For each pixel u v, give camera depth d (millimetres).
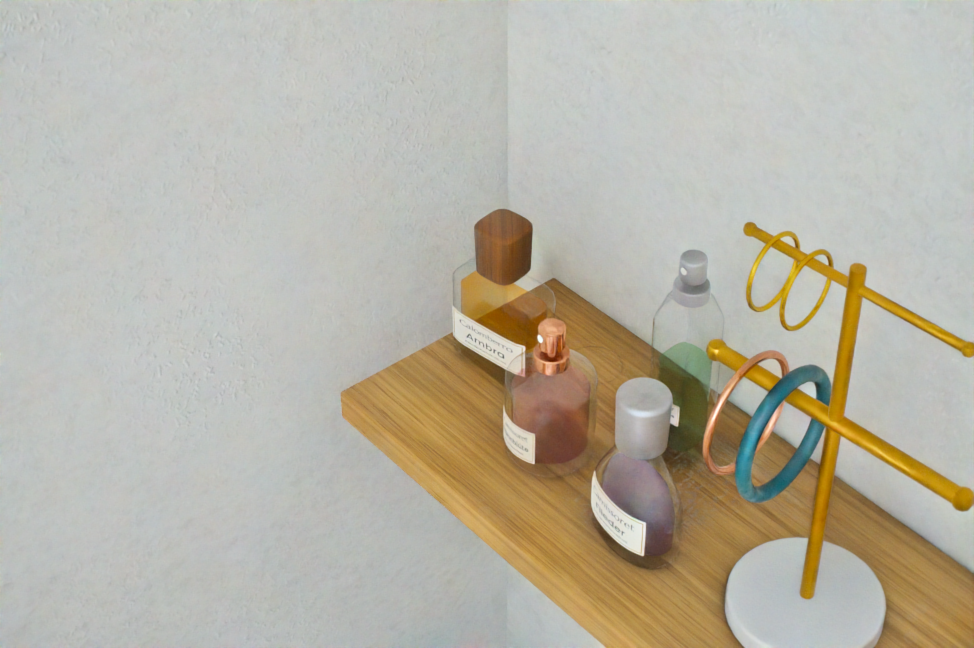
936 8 760
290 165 964
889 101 807
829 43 823
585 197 1039
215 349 991
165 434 995
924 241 824
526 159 1074
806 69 843
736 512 922
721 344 825
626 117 976
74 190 868
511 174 1094
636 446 853
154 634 1069
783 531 910
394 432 977
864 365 895
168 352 966
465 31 1010
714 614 863
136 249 915
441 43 1001
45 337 899
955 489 742
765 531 910
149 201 906
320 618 1180
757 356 813
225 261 964
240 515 1073
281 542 1113
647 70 944
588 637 1253
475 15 1010
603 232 1038
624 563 893
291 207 980
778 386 791
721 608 866
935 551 896
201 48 882
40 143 840
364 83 974
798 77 850
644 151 975
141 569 1033
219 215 945
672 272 998
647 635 852
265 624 1141
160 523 1026
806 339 925
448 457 960
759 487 823
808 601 851
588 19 968
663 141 957
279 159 957
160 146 894
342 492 1132
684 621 859
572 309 1069
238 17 889
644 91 953
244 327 999
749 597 855
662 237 993
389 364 1105
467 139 1056
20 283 871
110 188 883
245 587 1109
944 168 795
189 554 1057
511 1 1020
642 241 1010
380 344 1090
